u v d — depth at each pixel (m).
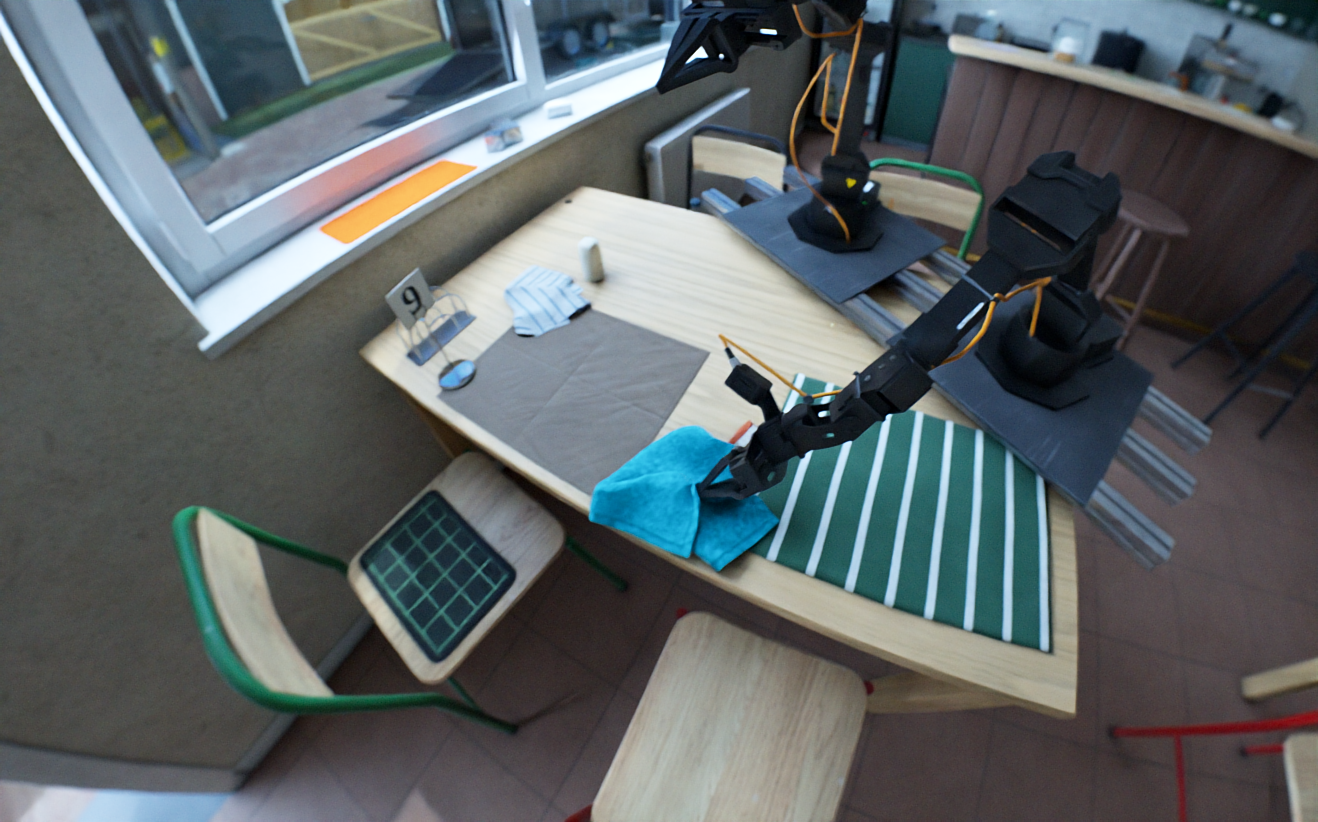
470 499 0.825
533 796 0.692
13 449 0.288
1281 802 0.417
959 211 1.172
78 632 0.345
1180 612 0.847
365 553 0.715
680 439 0.596
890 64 3.186
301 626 0.752
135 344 0.433
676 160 1.625
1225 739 0.577
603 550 1.158
